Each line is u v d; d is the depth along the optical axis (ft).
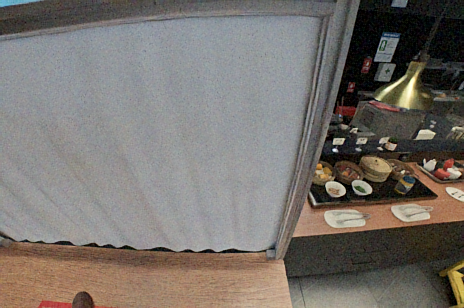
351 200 3.151
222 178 1.687
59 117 1.234
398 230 2.809
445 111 10.418
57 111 1.206
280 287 2.120
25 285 2.034
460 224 2.819
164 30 0.951
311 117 1.148
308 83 1.153
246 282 2.190
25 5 0.704
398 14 8.599
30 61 0.990
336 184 3.370
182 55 1.025
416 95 2.223
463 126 4.842
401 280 4.083
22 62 0.984
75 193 1.826
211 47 1.020
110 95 1.150
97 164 1.555
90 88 1.131
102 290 2.052
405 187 3.107
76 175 1.648
